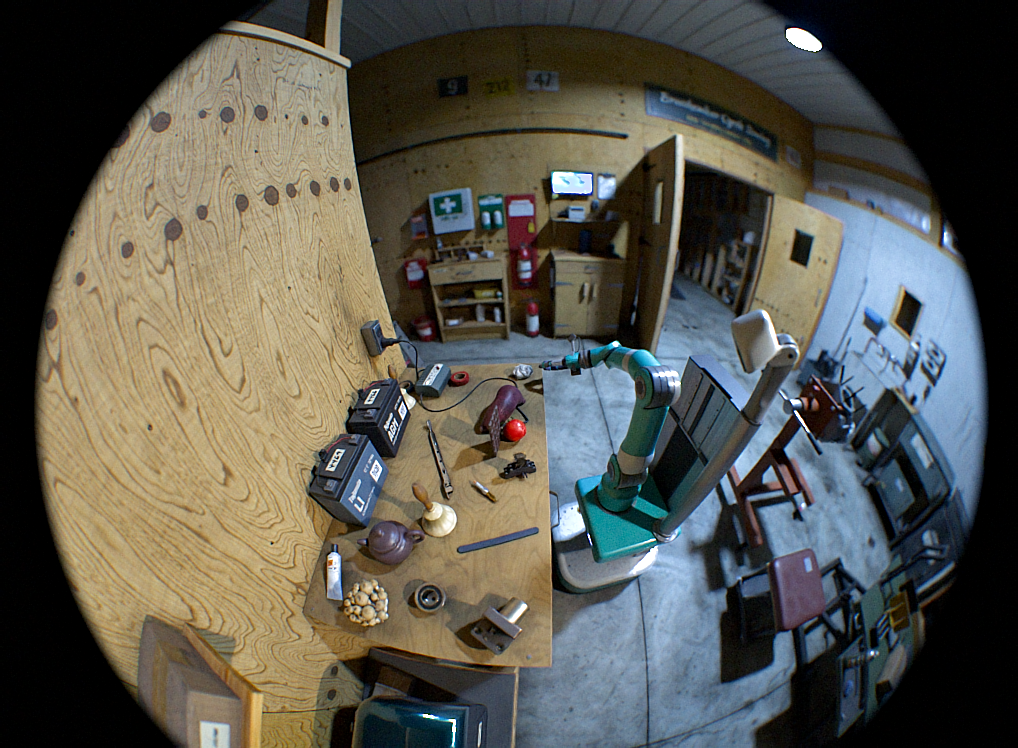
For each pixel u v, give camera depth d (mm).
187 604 125
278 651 265
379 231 2451
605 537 736
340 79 279
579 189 2075
